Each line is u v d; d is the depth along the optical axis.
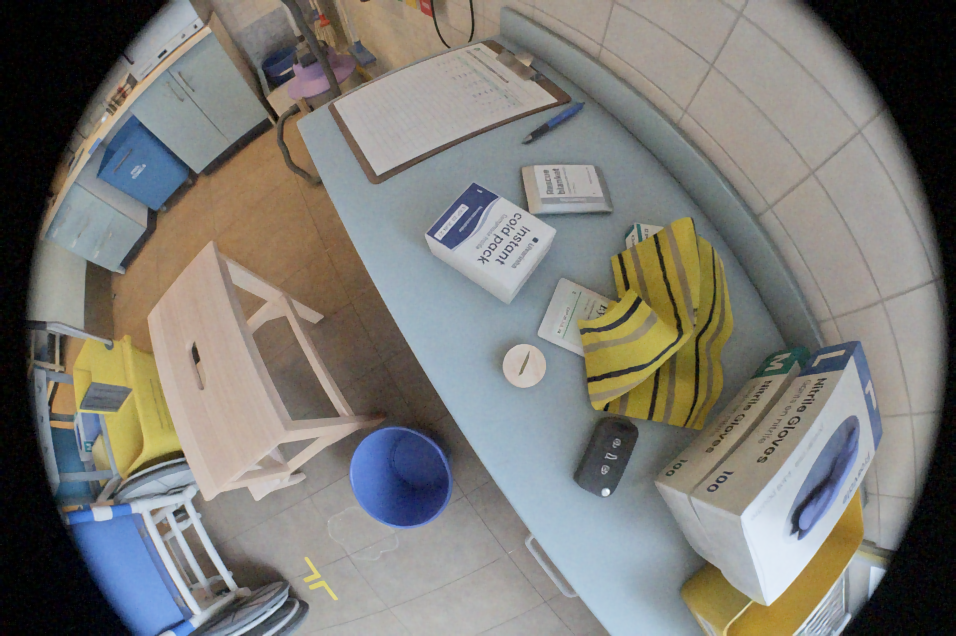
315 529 1.089
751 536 0.144
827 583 0.162
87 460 0.612
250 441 0.511
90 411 0.566
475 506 1.115
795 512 0.144
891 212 0.109
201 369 0.887
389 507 0.911
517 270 0.286
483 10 0.424
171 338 0.555
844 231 0.175
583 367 0.313
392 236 0.343
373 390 1.203
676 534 0.275
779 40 0.117
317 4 0.989
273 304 0.952
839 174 0.150
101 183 0.832
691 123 0.288
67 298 0.838
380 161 0.358
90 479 0.473
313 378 1.213
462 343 0.319
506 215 0.297
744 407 0.264
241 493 1.110
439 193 0.353
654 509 0.283
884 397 0.172
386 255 0.339
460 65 0.401
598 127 0.375
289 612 0.852
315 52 0.805
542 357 0.300
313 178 1.363
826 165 0.160
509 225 0.295
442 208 0.349
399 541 1.086
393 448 1.150
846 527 0.195
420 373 1.214
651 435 0.298
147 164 1.027
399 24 0.720
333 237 1.335
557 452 0.298
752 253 0.305
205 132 1.170
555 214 0.346
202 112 1.048
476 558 1.071
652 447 0.296
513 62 0.394
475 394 0.310
